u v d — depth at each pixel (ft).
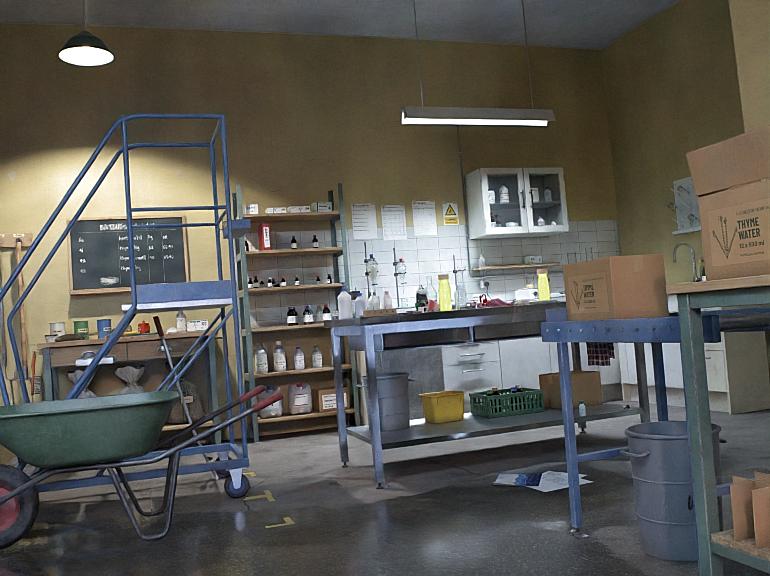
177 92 18.755
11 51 17.580
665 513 7.492
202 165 18.828
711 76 18.564
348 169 20.038
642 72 21.090
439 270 20.662
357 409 18.563
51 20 17.737
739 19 7.822
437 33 20.659
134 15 17.896
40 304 17.411
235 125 19.162
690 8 19.089
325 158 19.858
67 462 9.575
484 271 21.093
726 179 5.744
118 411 9.618
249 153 19.226
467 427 12.905
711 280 5.998
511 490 11.056
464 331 12.622
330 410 18.510
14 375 16.986
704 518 5.893
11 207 17.355
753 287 5.316
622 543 8.173
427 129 20.848
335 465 14.121
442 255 20.722
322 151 19.845
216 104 19.045
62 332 17.026
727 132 18.186
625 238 22.332
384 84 20.537
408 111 17.403
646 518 7.682
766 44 7.507
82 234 17.764
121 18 17.998
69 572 8.613
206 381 18.490
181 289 11.902
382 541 9.002
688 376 5.992
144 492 12.893
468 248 20.916
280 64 19.649
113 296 17.941
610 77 22.520
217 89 19.080
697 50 18.964
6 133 17.427
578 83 22.534
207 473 14.258
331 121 19.982
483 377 18.844
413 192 20.582
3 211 17.294
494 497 10.720
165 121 18.613
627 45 21.643
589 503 9.959
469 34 20.908
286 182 19.480
